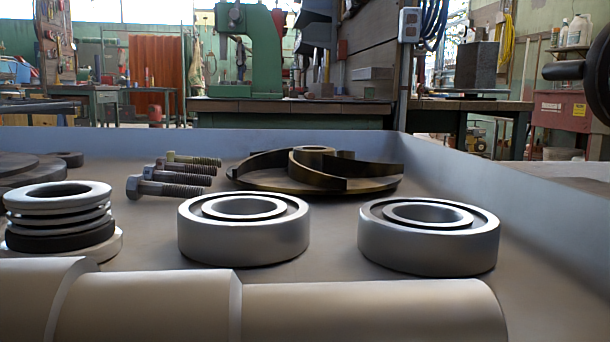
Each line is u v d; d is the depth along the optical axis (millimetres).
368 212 170
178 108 8860
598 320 126
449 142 6374
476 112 2277
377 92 1683
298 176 260
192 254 158
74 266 79
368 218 163
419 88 1785
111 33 10704
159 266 156
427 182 294
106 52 10354
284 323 77
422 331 79
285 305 80
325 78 1679
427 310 81
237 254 152
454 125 2489
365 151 382
